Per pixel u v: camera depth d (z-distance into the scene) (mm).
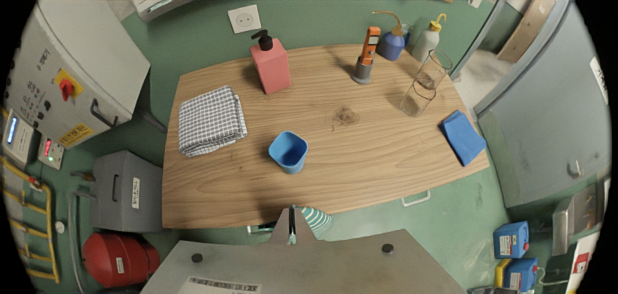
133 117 710
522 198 892
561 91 366
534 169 764
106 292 507
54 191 399
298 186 433
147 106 680
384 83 541
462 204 1194
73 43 139
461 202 1201
